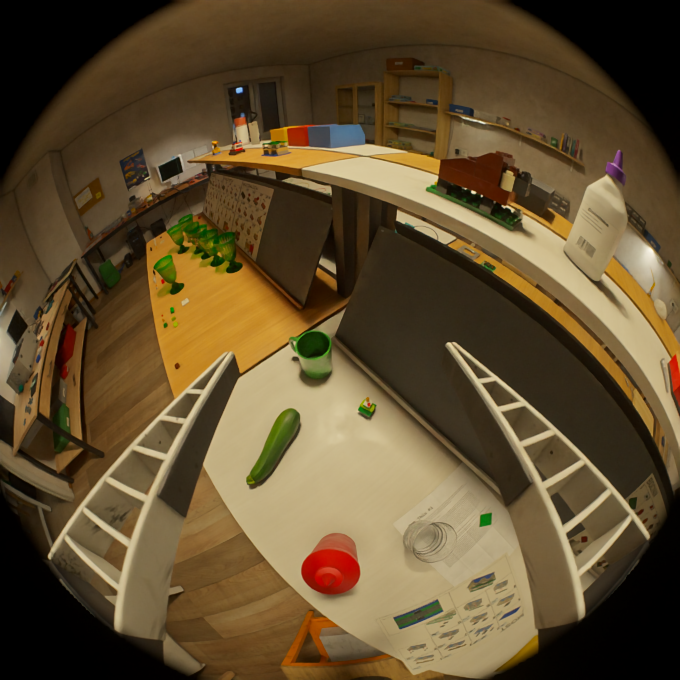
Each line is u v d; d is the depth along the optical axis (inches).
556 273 6.64
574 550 7.37
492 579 9.59
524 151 56.83
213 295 32.43
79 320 64.57
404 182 11.75
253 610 21.48
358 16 23.58
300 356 20.95
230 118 98.60
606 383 10.04
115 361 60.00
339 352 25.69
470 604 8.25
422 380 19.93
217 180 45.59
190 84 59.94
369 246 21.68
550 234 8.97
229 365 3.63
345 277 27.99
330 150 20.03
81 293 66.67
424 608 9.11
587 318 5.73
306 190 28.27
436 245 18.89
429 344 18.96
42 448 22.05
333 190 20.38
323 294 31.27
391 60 55.08
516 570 9.39
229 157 25.68
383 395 22.49
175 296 33.12
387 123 88.70
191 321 29.41
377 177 12.30
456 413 18.04
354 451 19.30
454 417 18.20
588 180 39.83
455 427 18.22
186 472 2.04
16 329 21.10
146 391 53.59
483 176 7.88
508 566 10.03
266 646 13.78
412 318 19.65
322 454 19.20
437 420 19.38
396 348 21.26
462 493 16.00
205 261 38.65
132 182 81.73
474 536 13.18
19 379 17.23
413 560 12.72
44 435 26.17
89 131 33.36
